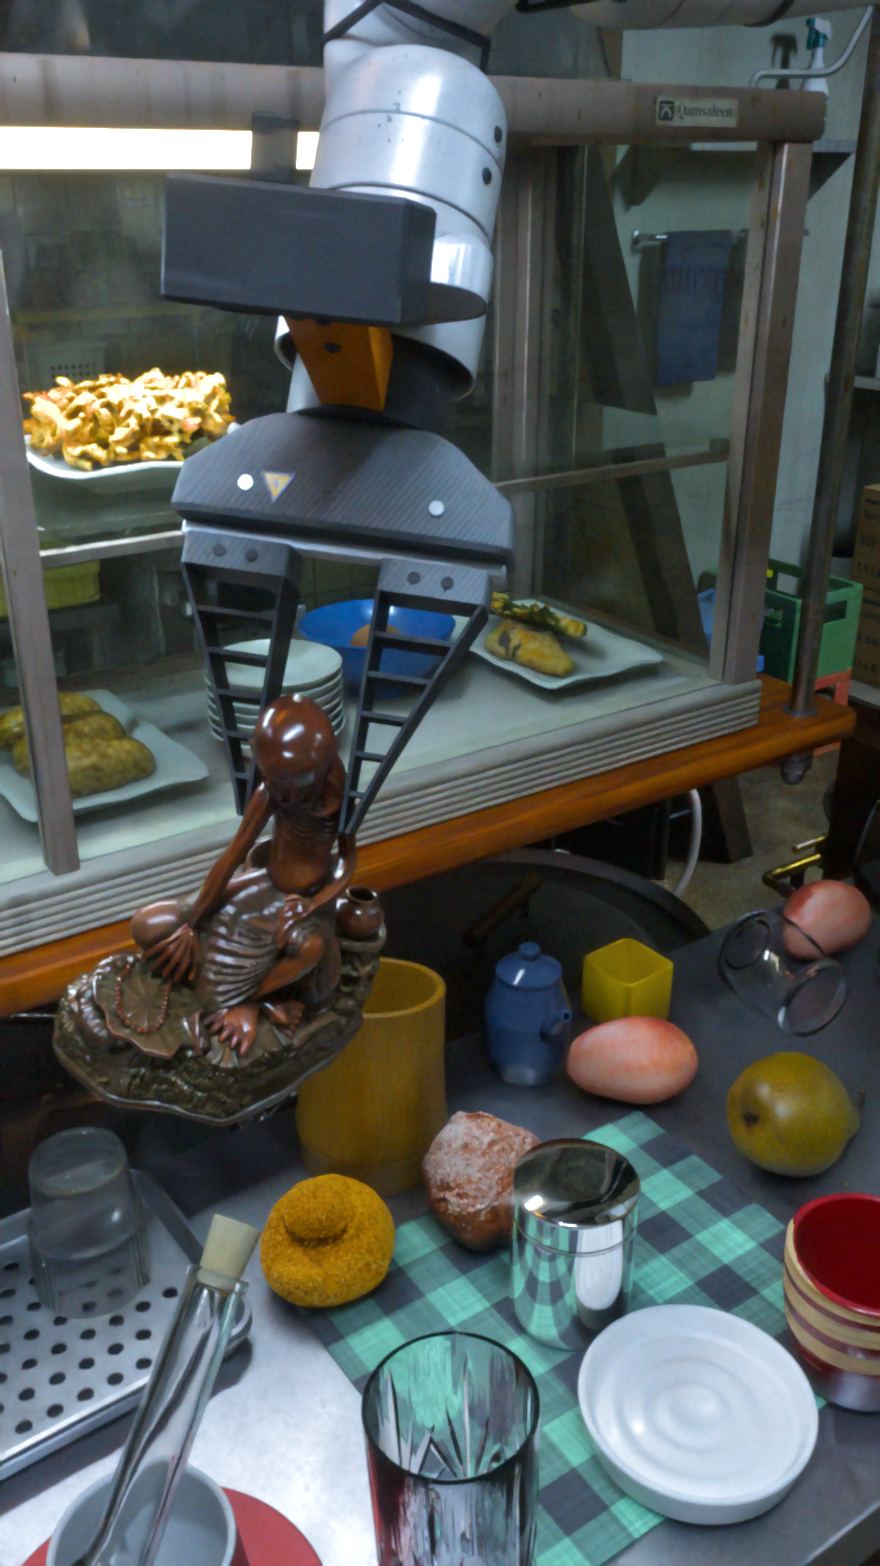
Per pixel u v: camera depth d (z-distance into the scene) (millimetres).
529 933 1454
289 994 498
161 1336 727
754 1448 655
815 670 1083
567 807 943
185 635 2427
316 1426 684
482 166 470
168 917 490
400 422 461
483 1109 914
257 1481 655
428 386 468
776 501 3908
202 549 474
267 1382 708
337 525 464
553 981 911
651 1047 892
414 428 465
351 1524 634
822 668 3709
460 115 462
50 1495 648
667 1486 636
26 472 671
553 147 1099
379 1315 747
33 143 673
